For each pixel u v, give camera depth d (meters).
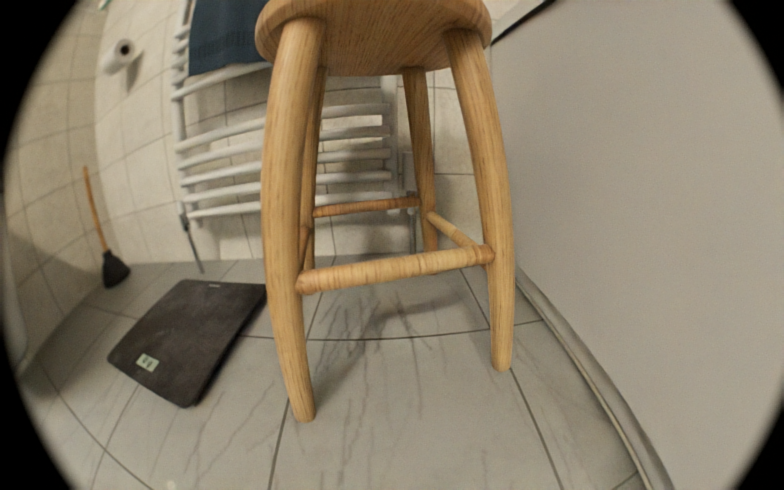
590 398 0.215
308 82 0.139
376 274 0.195
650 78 0.101
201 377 0.222
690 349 0.088
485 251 0.222
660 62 0.081
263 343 0.326
